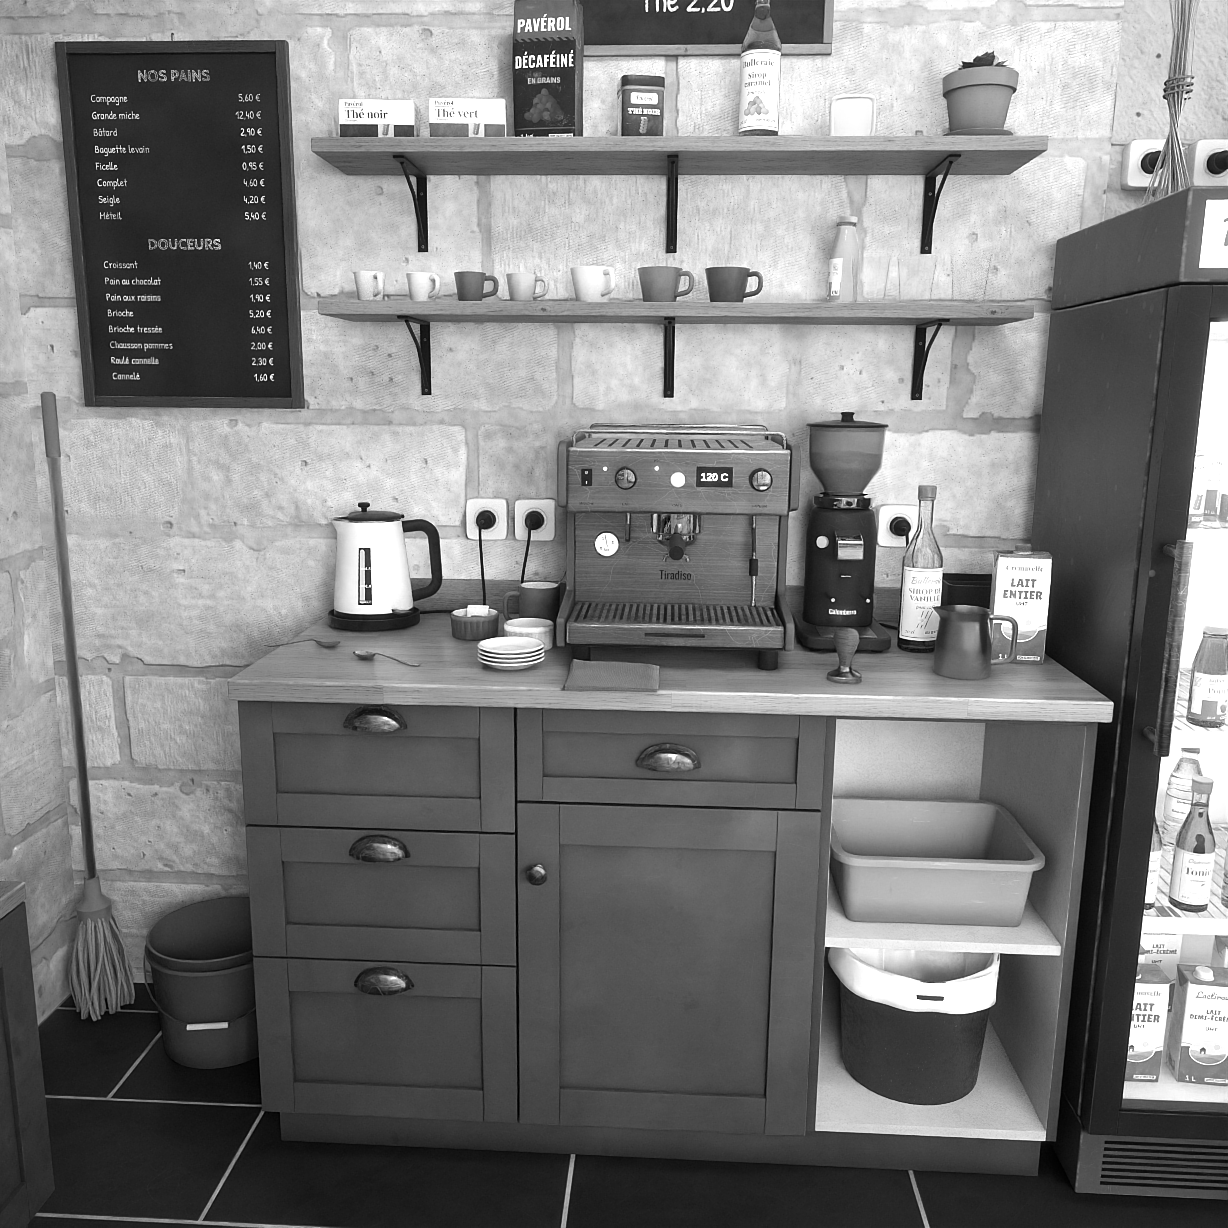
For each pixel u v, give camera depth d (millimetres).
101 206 2200
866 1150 1957
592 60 2108
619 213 2160
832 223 2141
